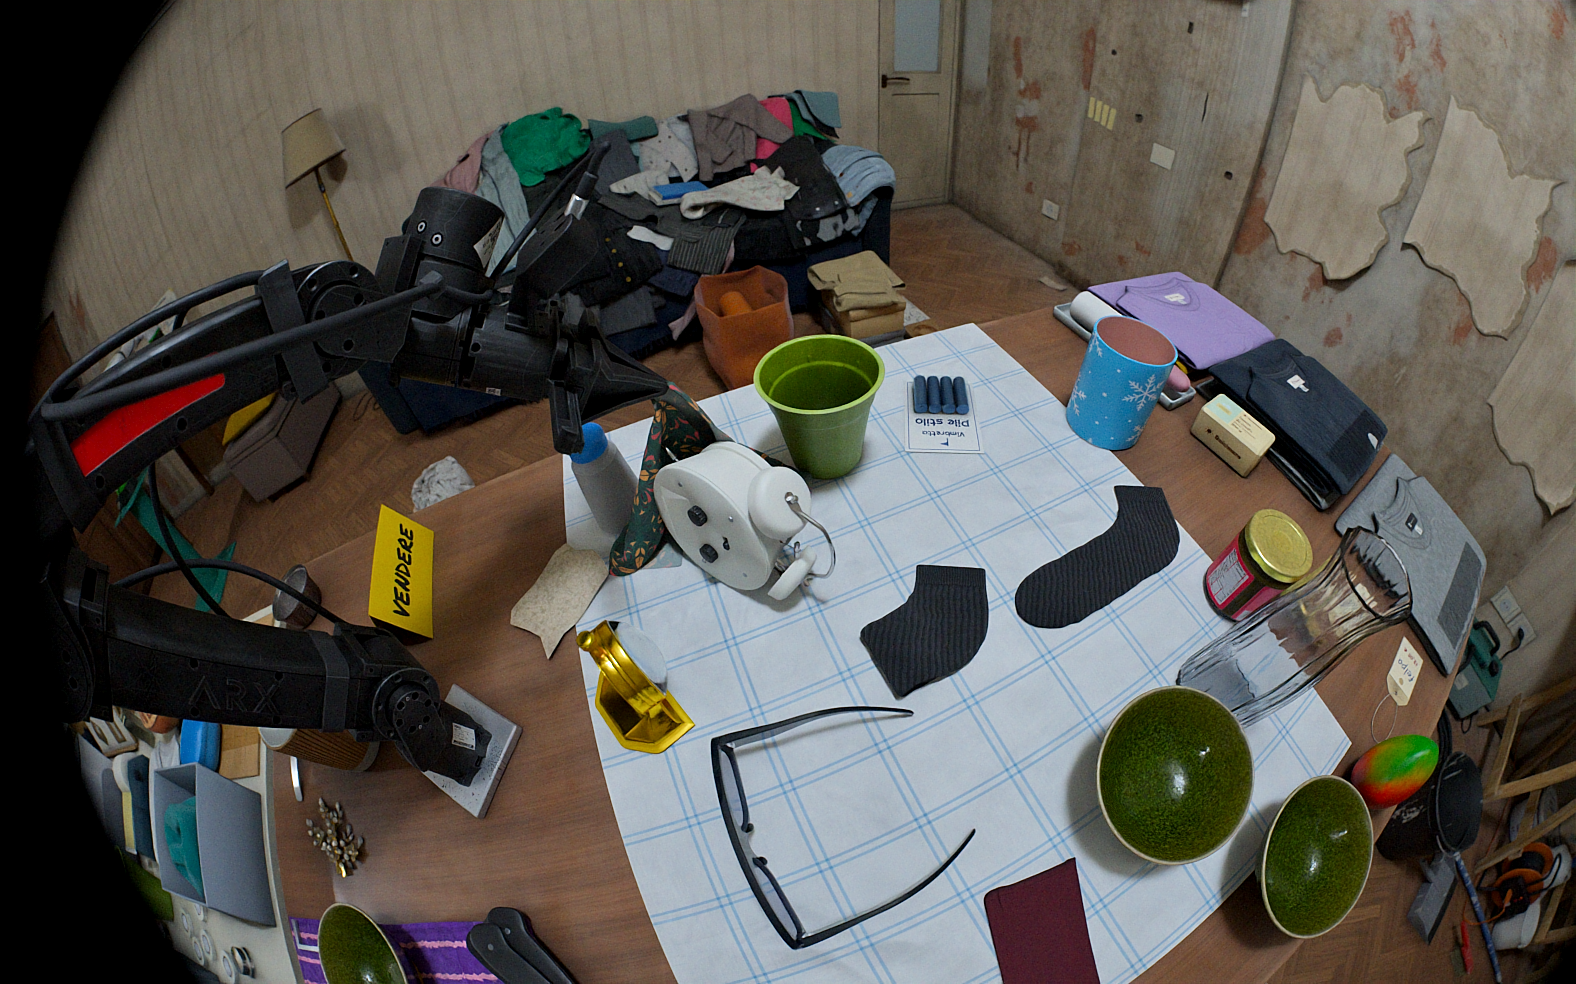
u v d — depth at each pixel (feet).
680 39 5.565
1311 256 4.006
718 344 5.097
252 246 3.358
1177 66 4.236
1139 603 1.337
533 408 5.686
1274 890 0.685
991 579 1.409
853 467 1.669
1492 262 1.963
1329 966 1.444
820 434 1.444
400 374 0.697
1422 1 1.200
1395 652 1.100
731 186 5.592
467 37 3.872
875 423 1.841
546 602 1.320
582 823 0.912
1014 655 1.251
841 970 0.729
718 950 0.743
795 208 5.775
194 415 0.257
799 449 1.533
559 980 0.582
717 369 5.483
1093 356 1.603
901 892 0.859
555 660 1.203
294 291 0.389
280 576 3.616
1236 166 4.277
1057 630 1.294
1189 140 4.674
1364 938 1.475
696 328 6.160
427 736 0.744
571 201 0.757
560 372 0.971
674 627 1.297
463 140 4.941
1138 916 0.762
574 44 4.861
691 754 1.065
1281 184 3.965
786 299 5.210
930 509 1.579
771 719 1.138
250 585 3.401
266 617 1.070
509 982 0.525
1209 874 0.797
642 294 5.460
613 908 0.779
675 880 0.849
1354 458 1.543
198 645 0.254
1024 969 0.705
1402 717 0.939
